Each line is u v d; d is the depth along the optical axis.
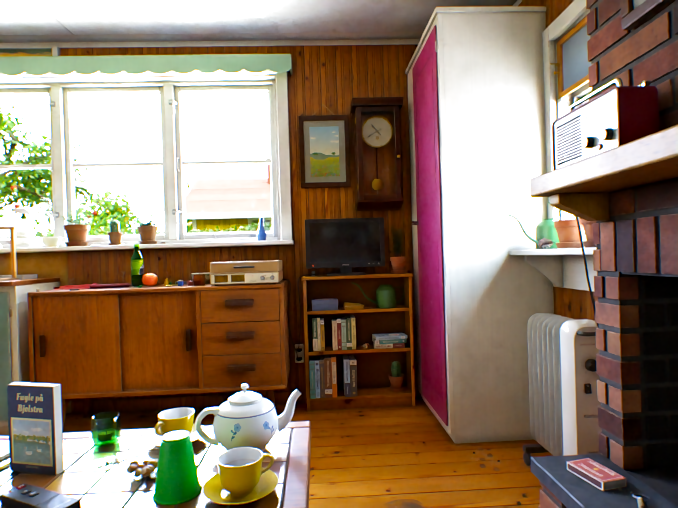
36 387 0.923
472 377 2.087
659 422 1.126
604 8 1.142
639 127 0.925
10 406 0.939
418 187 2.519
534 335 1.835
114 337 2.312
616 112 0.935
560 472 1.119
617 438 1.152
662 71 0.959
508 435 2.096
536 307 2.099
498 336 2.092
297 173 2.746
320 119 2.705
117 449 1.036
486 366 2.090
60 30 2.543
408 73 2.738
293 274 2.746
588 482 1.067
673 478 1.073
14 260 2.417
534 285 2.099
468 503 1.587
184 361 2.349
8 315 2.274
